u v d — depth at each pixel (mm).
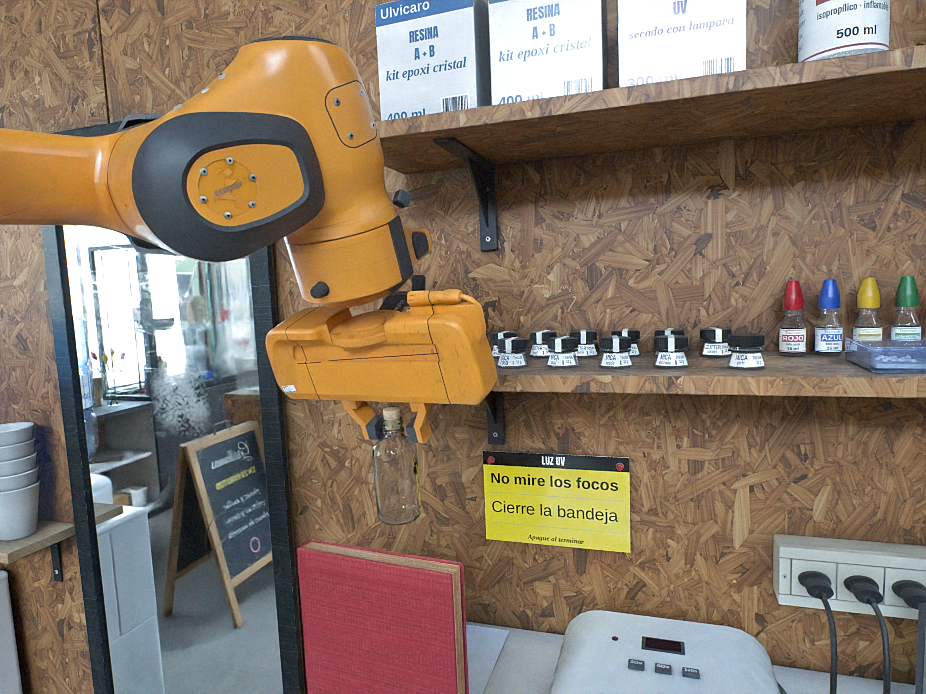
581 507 805
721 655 616
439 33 663
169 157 337
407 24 674
